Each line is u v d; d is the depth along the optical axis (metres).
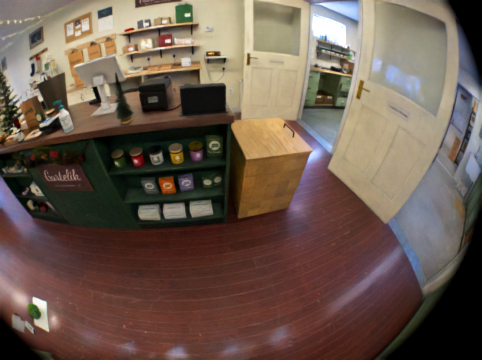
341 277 0.728
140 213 1.115
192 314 0.673
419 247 0.526
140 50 2.226
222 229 1.221
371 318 0.314
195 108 0.746
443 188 0.835
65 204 0.952
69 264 0.793
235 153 1.175
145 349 0.405
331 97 3.237
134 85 2.514
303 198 1.416
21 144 0.599
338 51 3.107
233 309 0.701
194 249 1.080
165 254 1.034
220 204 1.303
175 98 0.964
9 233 0.716
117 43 2.079
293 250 1.012
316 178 1.615
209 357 0.406
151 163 0.915
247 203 1.169
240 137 1.121
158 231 1.195
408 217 0.880
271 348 0.424
